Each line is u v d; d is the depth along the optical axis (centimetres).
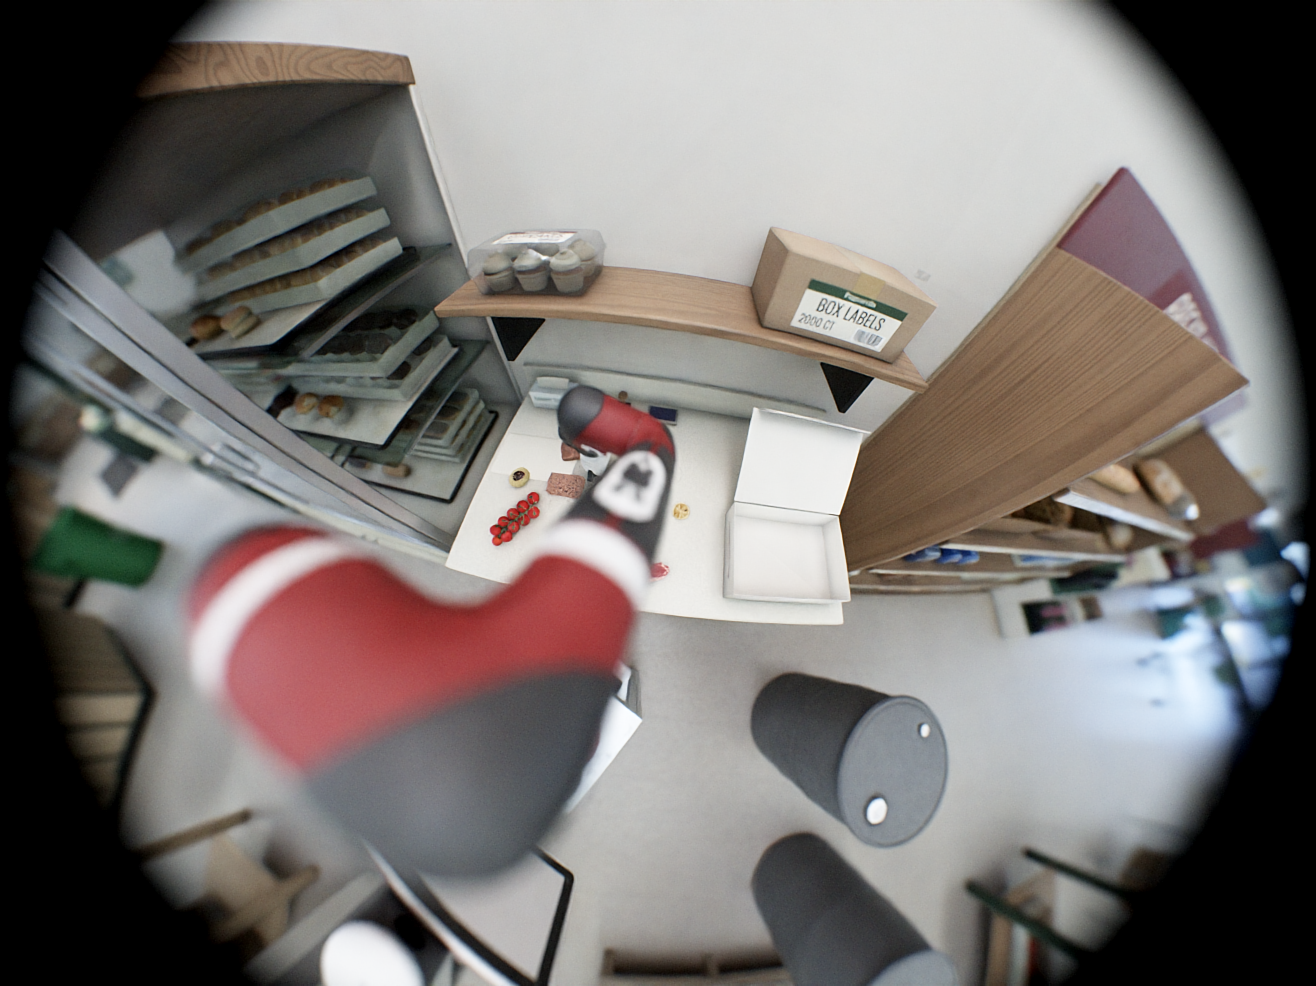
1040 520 50.8
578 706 9.1
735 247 48.1
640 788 91.2
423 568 132.7
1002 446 40.9
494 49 19.6
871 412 79.8
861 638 132.6
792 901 47.9
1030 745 85.5
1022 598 122.0
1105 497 29.2
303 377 53.5
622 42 20.4
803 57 19.3
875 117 23.4
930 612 140.6
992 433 43.5
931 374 62.1
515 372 86.3
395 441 74.7
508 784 5.8
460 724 6.3
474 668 8.2
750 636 132.5
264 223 17.8
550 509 67.4
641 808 86.2
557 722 8.1
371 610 8.0
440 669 7.5
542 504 67.9
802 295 37.6
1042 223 24.1
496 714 7.1
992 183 23.8
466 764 5.6
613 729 55.7
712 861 73.2
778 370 73.7
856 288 34.4
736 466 79.2
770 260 40.6
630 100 27.7
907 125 22.6
